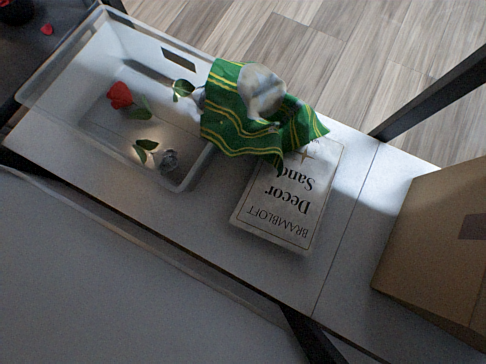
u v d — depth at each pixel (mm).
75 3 636
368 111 767
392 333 423
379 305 435
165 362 207
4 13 556
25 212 369
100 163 502
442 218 365
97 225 505
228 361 260
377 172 503
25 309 183
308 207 419
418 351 416
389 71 808
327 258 456
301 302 435
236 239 464
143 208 478
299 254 457
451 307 278
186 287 420
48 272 246
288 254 457
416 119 426
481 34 854
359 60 819
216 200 483
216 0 884
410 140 741
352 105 772
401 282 372
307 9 876
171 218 473
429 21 867
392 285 387
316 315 430
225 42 833
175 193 486
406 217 449
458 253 307
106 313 231
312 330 368
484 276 264
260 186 430
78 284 254
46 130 521
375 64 815
